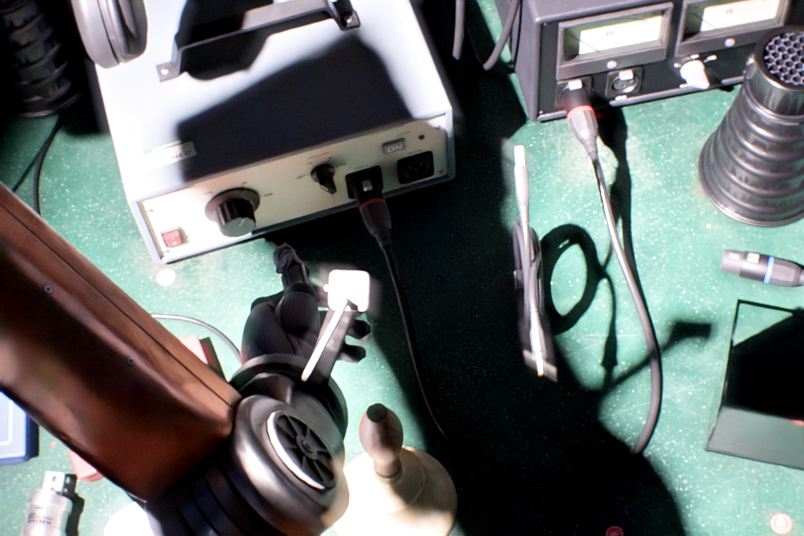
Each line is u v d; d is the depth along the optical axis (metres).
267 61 0.978
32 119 1.093
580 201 1.029
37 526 0.905
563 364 0.969
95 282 0.591
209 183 0.950
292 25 0.991
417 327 0.989
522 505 0.924
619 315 0.984
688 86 1.051
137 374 0.576
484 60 1.093
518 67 1.050
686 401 0.951
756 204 0.997
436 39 1.098
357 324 0.822
